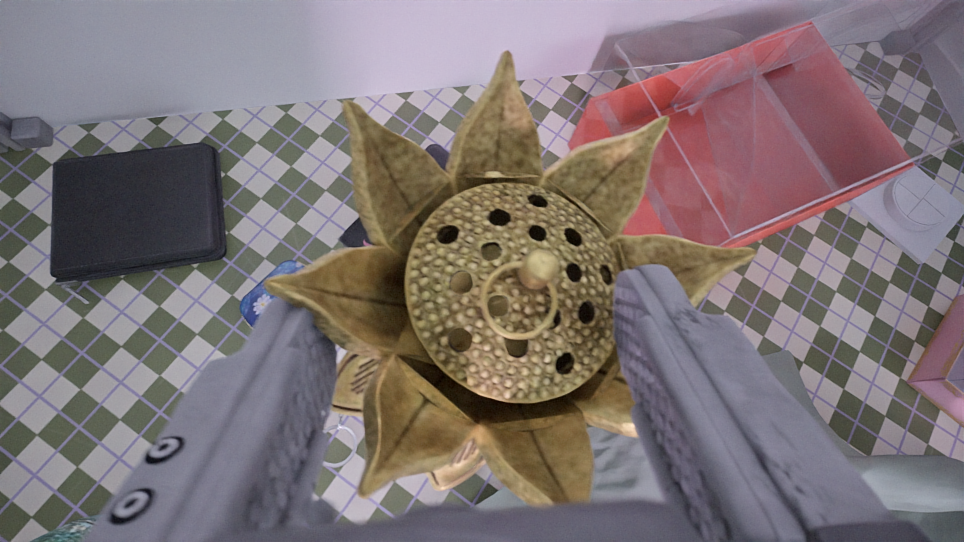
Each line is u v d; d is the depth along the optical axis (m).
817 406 0.432
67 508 0.362
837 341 0.451
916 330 0.461
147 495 0.072
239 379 0.093
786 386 0.433
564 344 0.130
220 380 0.094
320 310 0.116
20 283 0.403
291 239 0.433
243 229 0.432
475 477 0.392
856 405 0.436
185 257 0.402
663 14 0.450
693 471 0.087
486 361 0.126
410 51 0.434
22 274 0.406
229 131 0.457
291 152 0.457
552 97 0.499
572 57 0.483
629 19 0.447
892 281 0.473
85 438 0.376
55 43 0.363
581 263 0.136
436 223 0.138
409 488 0.385
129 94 0.423
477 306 0.126
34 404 0.380
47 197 0.425
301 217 0.440
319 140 0.463
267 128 0.461
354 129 0.126
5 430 0.373
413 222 0.150
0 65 0.372
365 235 0.413
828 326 0.454
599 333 0.136
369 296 0.135
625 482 0.367
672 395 0.086
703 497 0.084
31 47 0.362
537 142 0.152
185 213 0.405
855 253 0.478
